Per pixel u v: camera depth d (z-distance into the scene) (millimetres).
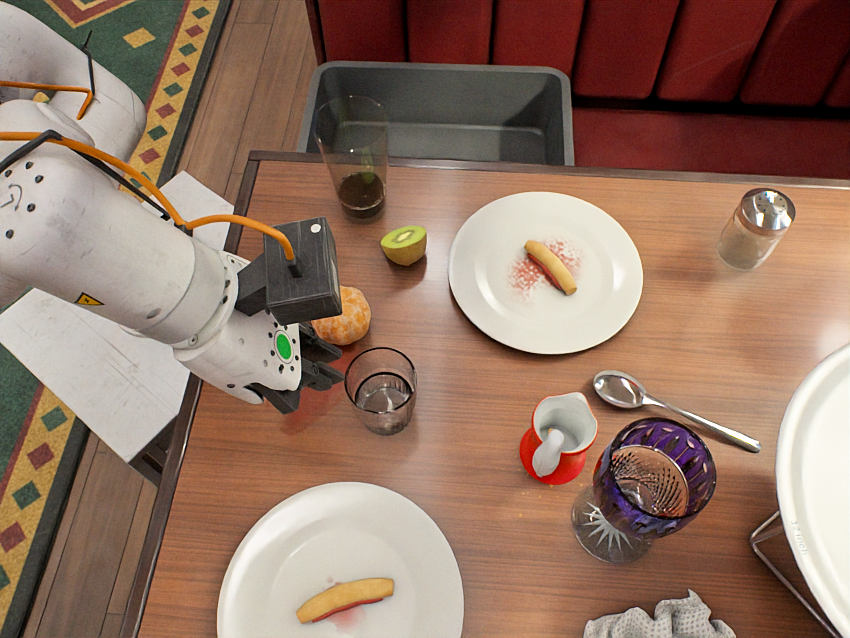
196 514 709
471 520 701
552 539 691
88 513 1463
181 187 1072
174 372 919
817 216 877
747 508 702
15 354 936
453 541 691
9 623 1356
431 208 894
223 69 2111
